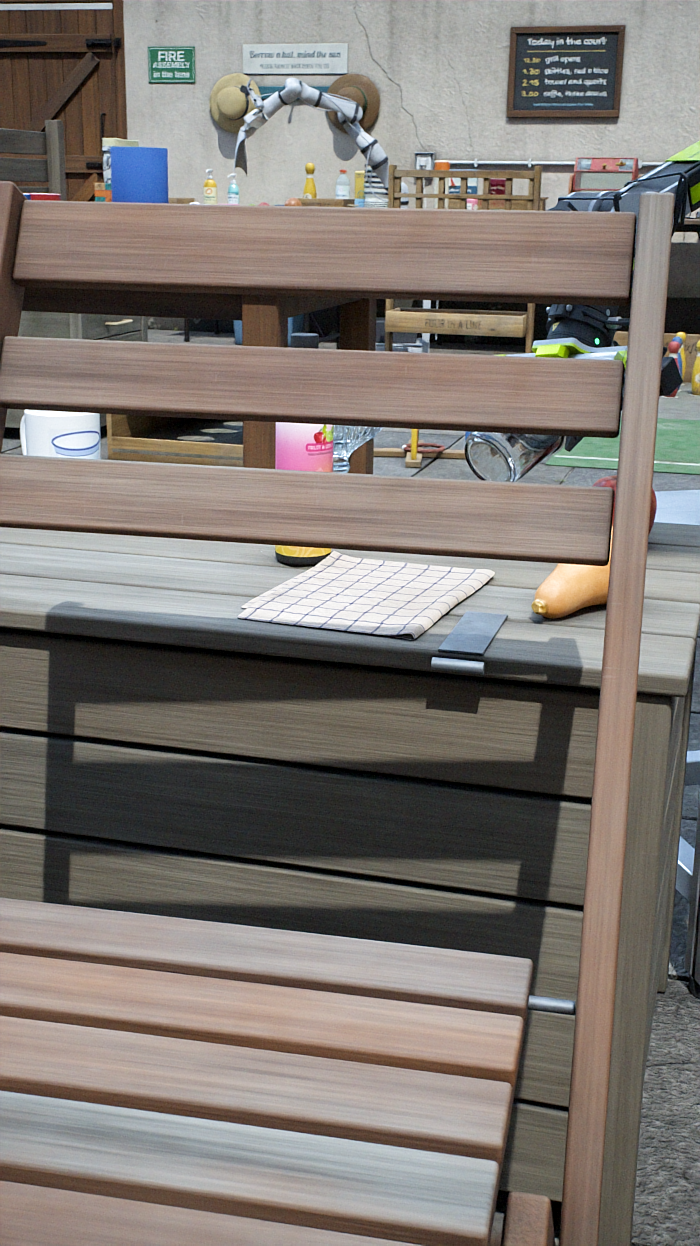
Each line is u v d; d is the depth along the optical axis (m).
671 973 1.715
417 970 0.810
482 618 1.195
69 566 1.343
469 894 1.184
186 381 0.894
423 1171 0.648
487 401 0.858
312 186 6.815
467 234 0.879
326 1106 0.691
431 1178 0.643
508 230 0.874
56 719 1.238
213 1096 0.698
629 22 7.985
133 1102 0.701
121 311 2.802
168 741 1.214
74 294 2.819
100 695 1.220
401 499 0.857
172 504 0.882
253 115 6.757
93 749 1.236
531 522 0.841
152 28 8.697
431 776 1.158
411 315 6.502
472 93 8.305
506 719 1.127
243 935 0.844
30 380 0.913
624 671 0.804
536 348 1.410
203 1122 0.679
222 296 2.739
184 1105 0.696
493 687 1.123
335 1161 0.653
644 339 0.835
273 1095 0.699
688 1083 1.506
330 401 0.876
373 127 8.505
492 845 1.160
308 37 8.466
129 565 1.350
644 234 0.846
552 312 1.399
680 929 1.818
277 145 8.685
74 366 0.909
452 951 0.830
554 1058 1.197
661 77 8.016
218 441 5.001
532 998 0.800
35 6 11.302
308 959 0.819
